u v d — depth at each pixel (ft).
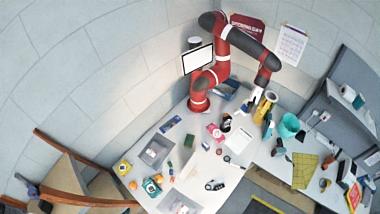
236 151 2.982
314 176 2.160
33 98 0.928
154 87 2.927
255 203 4.220
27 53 0.641
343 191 1.489
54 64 1.063
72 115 1.607
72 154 1.715
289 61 2.576
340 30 1.111
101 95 1.949
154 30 2.125
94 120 2.026
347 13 0.741
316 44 1.778
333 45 1.444
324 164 2.107
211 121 3.559
